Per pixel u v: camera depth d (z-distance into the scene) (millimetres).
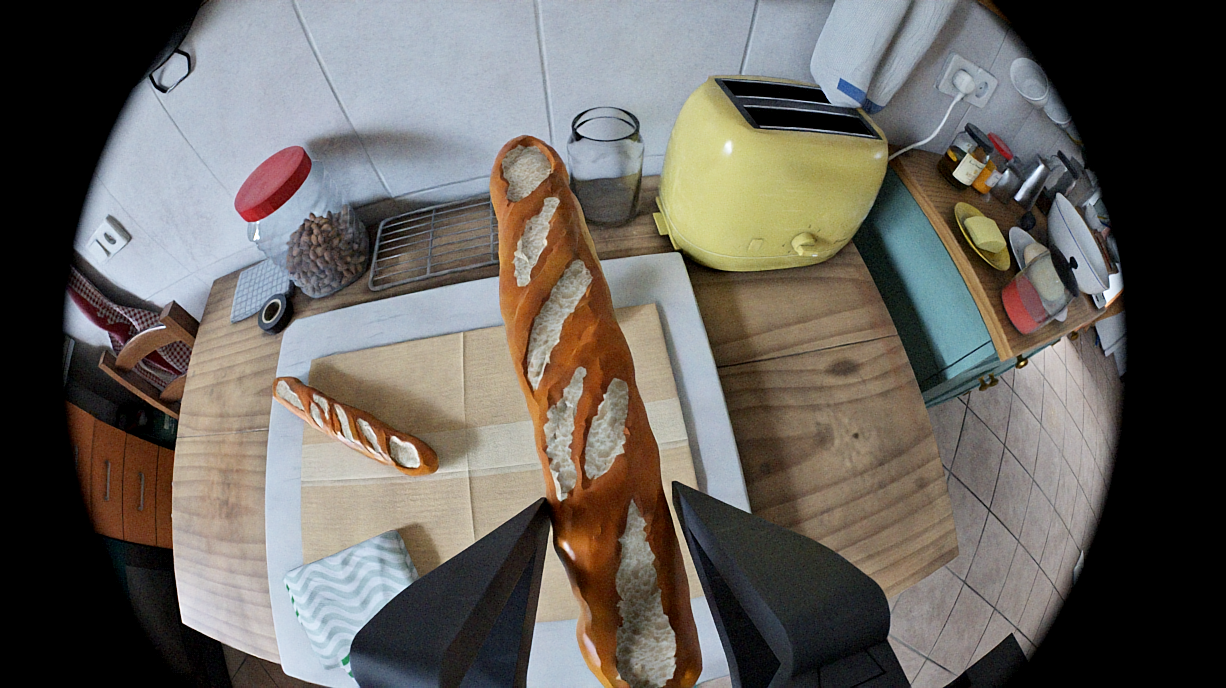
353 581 286
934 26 213
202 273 493
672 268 435
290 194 327
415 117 392
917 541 320
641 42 352
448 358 390
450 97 380
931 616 831
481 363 387
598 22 324
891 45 268
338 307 463
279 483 337
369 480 338
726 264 448
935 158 487
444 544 315
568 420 117
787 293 454
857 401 394
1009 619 718
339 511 324
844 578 51
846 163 312
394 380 381
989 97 335
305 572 285
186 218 376
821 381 406
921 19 214
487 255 486
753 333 432
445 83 361
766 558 65
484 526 322
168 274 452
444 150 450
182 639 556
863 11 231
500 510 328
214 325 464
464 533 319
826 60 306
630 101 429
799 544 66
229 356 438
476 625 61
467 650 56
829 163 312
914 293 515
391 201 507
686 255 469
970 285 390
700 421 363
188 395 412
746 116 310
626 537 103
